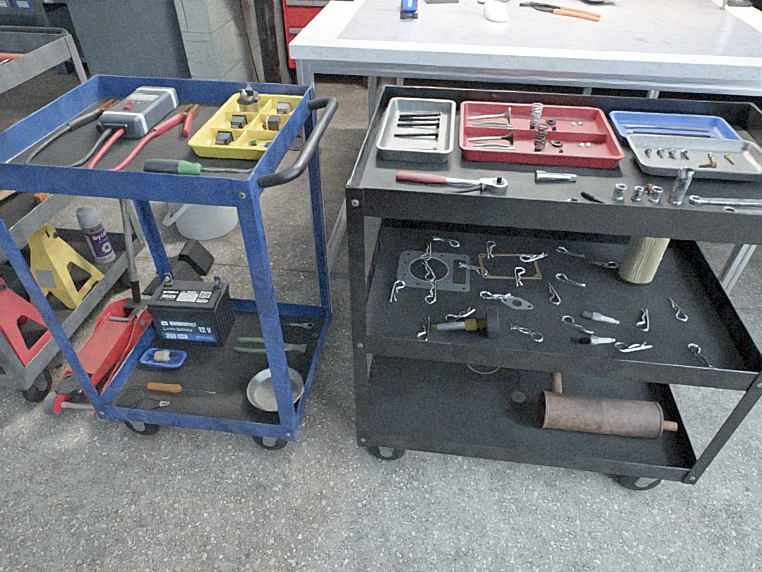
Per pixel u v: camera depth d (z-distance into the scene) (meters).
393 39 1.254
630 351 1.083
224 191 0.857
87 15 2.473
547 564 1.195
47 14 3.985
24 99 3.403
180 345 1.550
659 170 0.927
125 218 1.637
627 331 1.128
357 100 3.414
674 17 1.433
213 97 1.221
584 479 1.358
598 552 1.216
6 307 1.437
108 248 1.840
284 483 1.346
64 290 1.643
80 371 1.230
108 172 0.862
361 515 1.282
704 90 1.168
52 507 1.294
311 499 1.313
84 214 1.730
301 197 2.456
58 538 1.236
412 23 1.372
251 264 0.947
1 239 0.988
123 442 1.437
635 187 0.892
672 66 1.137
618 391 1.424
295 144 2.880
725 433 1.089
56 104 1.103
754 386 0.992
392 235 1.406
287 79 3.575
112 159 1.000
